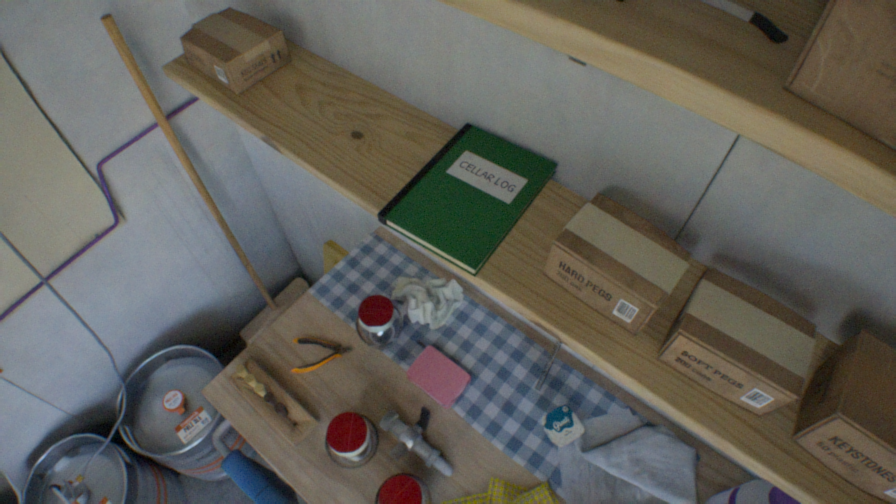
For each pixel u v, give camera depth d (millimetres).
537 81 607
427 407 958
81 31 950
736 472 879
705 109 268
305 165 702
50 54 921
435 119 745
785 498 659
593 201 565
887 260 452
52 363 1302
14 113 902
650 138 555
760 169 489
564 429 881
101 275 1307
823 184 452
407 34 700
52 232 1104
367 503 859
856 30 209
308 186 1367
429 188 645
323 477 884
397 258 1155
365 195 660
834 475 450
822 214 473
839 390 420
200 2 1046
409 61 737
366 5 713
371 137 724
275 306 1928
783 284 562
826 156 238
